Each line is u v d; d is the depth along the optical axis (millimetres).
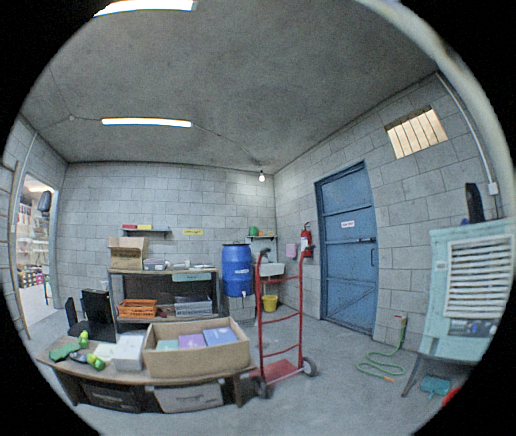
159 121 1515
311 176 2391
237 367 751
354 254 1797
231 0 414
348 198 1902
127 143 1789
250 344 1608
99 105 986
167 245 2407
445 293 466
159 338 885
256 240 3061
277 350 1460
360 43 640
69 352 396
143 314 1714
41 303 1085
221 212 2863
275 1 429
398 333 1042
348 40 649
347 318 1759
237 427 514
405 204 1163
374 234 1564
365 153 1539
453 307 398
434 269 556
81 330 729
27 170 712
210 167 2880
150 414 470
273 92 1328
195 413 592
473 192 375
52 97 508
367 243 1642
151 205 2370
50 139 981
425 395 319
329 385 830
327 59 882
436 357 378
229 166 2958
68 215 1659
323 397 717
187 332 981
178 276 1878
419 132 1527
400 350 935
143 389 660
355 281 1713
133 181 2267
